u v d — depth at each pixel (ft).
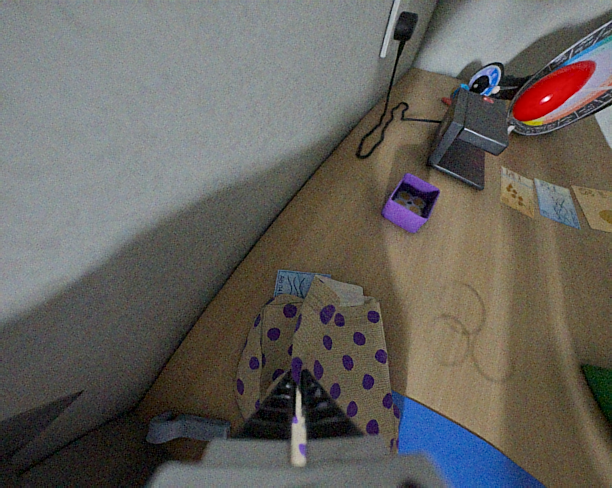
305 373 0.365
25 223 0.215
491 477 0.487
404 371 0.634
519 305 0.725
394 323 0.710
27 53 0.179
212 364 0.646
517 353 0.639
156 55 0.242
